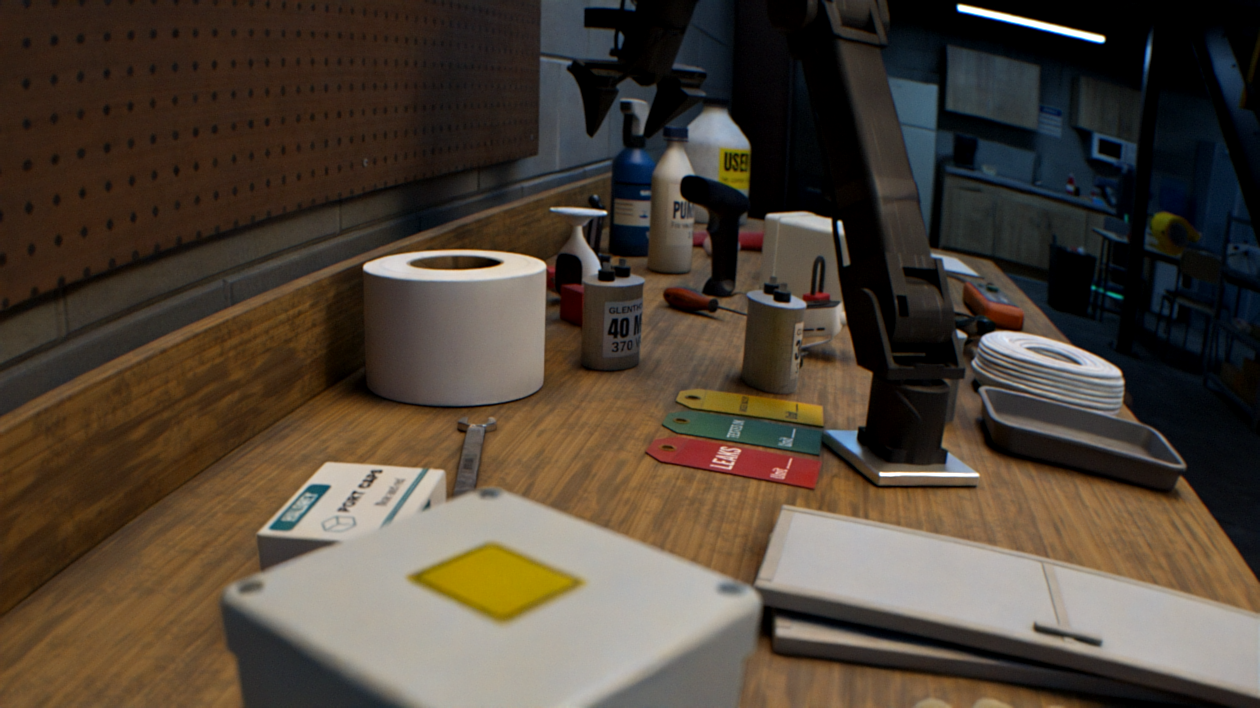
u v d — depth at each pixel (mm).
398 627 291
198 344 672
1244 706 441
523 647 283
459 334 800
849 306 708
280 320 773
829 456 762
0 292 491
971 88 7420
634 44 908
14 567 538
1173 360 5880
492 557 329
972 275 1688
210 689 477
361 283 897
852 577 533
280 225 813
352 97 821
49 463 550
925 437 713
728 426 805
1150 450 827
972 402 929
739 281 1382
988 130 7835
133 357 615
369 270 817
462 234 1114
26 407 535
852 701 476
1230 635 496
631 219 1480
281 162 741
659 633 291
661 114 1007
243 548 606
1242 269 5569
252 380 753
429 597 306
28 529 544
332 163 820
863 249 695
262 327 750
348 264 877
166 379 646
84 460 581
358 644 283
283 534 502
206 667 494
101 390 582
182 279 699
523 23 1199
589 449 753
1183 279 7778
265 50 669
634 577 319
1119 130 7052
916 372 694
